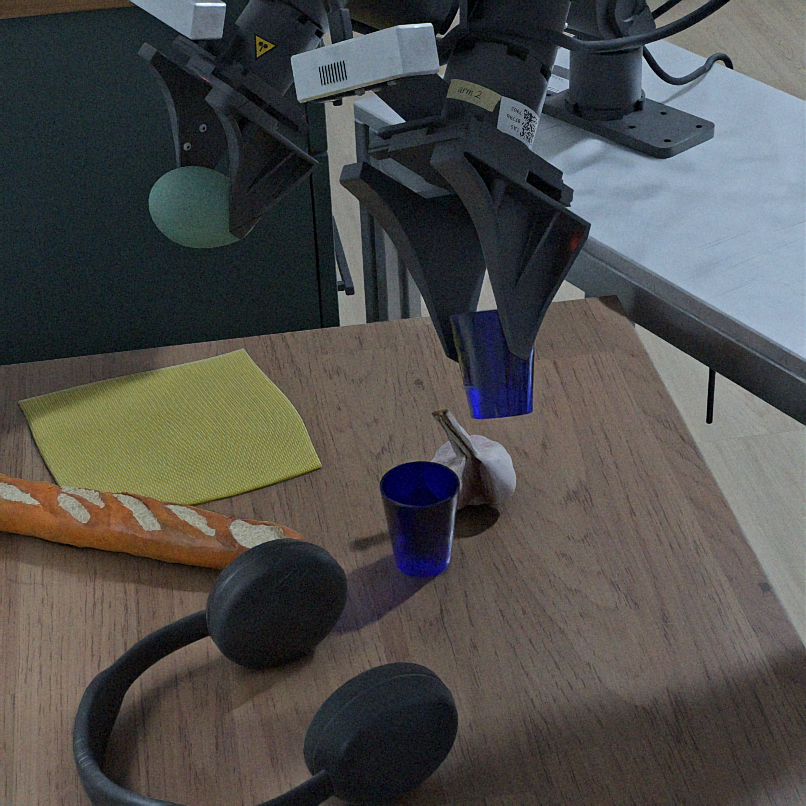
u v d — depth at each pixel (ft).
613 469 3.869
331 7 3.085
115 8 5.418
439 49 3.220
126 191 5.739
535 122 3.215
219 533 3.593
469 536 3.690
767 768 3.100
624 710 3.237
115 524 3.636
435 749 3.025
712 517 3.711
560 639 3.408
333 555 3.655
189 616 3.308
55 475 3.921
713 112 5.173
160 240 5.849
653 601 3.491
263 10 4.147
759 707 3.228
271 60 4.151
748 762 3.114
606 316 4.416
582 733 3.191
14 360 5.997
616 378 4.175
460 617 3.474
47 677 3.375
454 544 3.669
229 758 3.174
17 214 5.721
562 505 3.767
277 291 6.016
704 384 8.687
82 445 4.023
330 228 5.927
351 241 10.081
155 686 3.342
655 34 3.409
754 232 4.546
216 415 4.105
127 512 3.659
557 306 4.467
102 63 5.502
